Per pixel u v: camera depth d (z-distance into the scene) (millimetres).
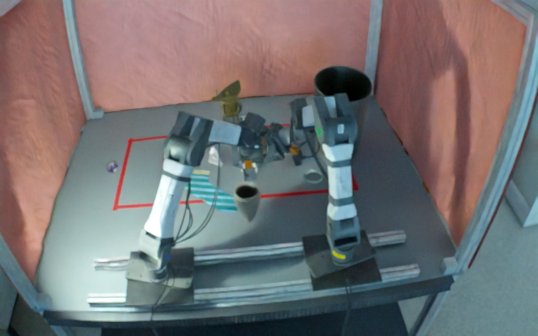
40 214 1261
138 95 1836
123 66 1727
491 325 1897
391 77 1710
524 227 2413
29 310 1918
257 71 1856
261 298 1136
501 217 2488
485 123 1044
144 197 1434
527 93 773
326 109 1044
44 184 1330
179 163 1033
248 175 1395
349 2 1678
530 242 2312
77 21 1532
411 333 1518
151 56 1719
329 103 1088
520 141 865
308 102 1899
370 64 1844
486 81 1004
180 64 1771
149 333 1662
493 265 2200
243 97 2069
